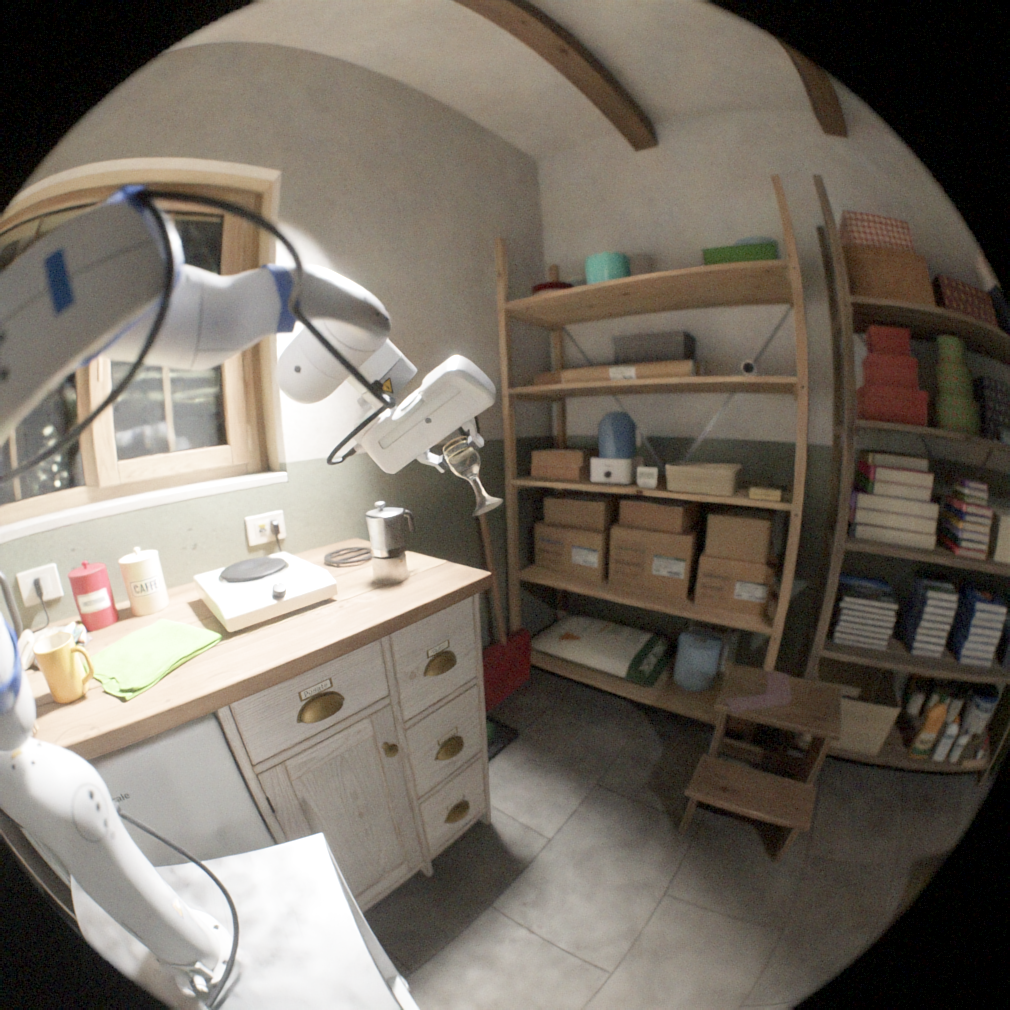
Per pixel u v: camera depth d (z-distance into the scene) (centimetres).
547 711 177.9
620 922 79.6
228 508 104.4
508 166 168.1
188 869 35.3
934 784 76.7
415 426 54.7
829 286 114.6
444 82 115.8
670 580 157.3
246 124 79.1
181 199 15.3
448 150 139.3
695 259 151.3
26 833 22.0
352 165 110.7
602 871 97.7
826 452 136.1
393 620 78.1
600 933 77.3
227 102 70.5
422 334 147.5
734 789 97.6
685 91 106.1
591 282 142.9
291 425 115.6
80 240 11.8
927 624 89.9
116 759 42.2
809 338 129.7
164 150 64.3
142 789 44.7
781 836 91.4
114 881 16.6
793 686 108.3
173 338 24.5
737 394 156.1
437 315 151.4
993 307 46.1
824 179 98.9
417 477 155.6
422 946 76.6
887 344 89.7
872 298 79.3
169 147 65.0
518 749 155.2
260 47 64.7
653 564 160.7
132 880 18.6
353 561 108.0
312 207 105.1
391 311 135.5
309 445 121.0
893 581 123.0
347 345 38.1
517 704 184.5
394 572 94.8
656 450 186.7
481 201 158.8
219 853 53.8
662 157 142.9
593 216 175.2
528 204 183.5
